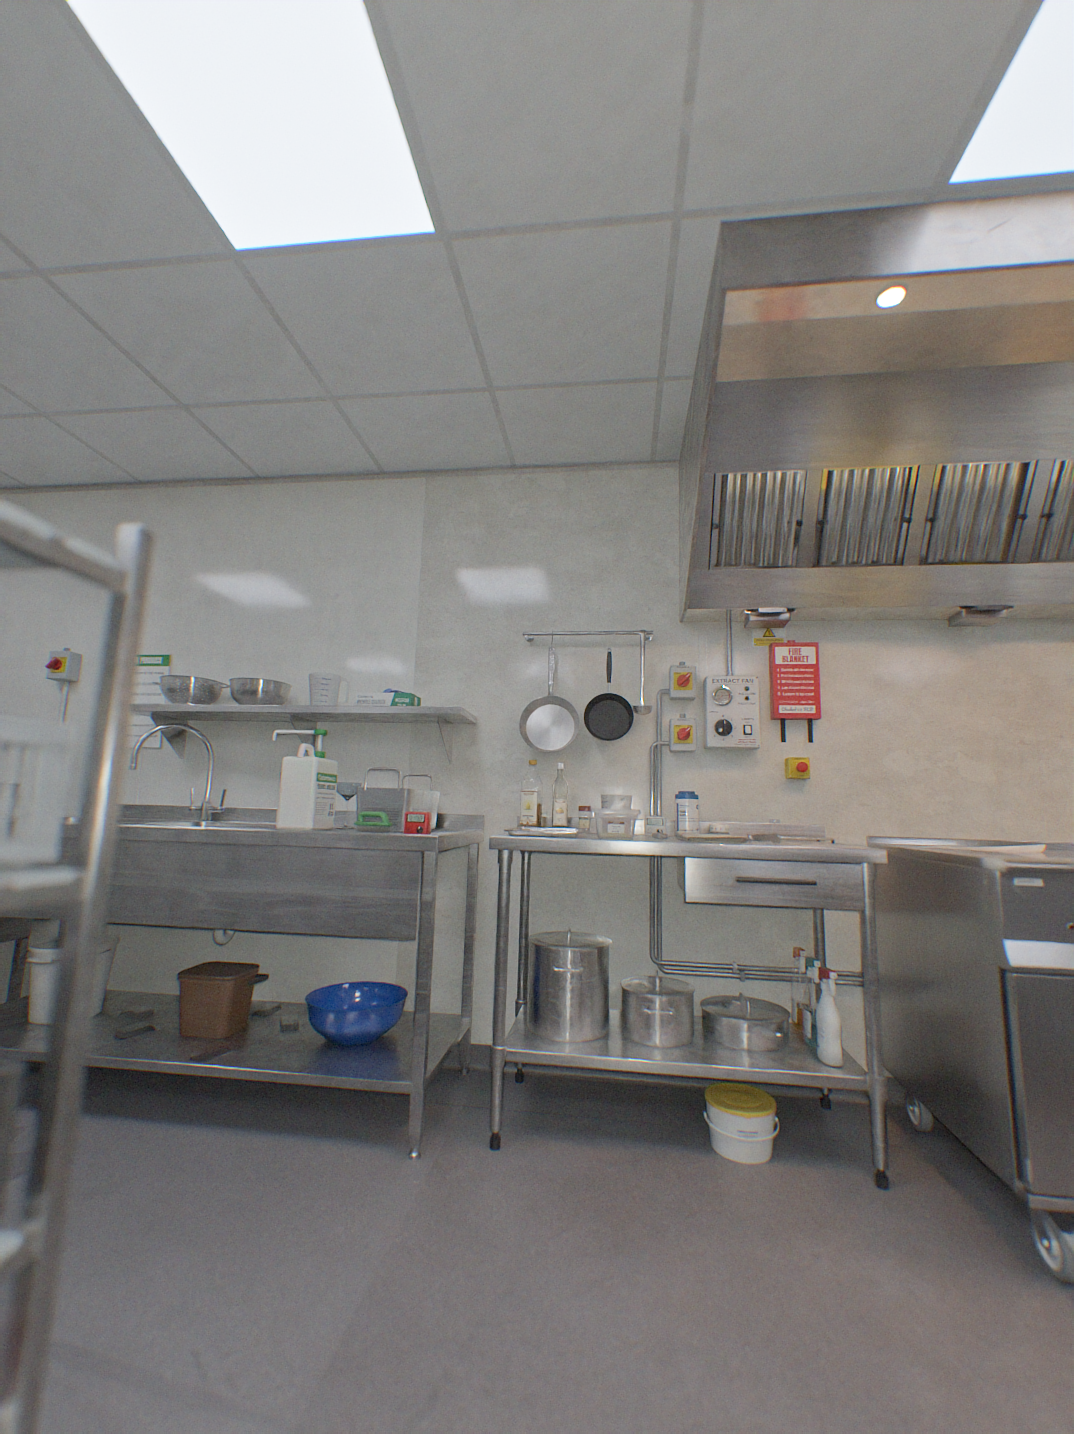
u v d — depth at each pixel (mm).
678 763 2455
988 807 2292
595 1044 1926
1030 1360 1160
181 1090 2131
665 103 1320
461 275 1758
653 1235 1467
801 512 2229
